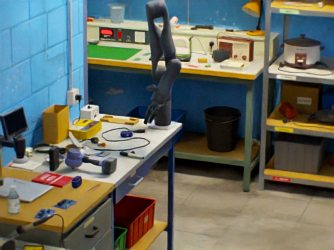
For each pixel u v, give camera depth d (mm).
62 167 4798
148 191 6789
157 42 5165
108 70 7622
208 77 6646
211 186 6893
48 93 5200
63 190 4482
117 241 5040
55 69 5246
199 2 7211
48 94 5202
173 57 5102
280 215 6407
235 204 6581
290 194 6761
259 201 6635
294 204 6589
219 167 7261
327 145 7197
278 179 6756
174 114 7399
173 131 5358
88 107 5536
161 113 5373
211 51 7056
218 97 7378
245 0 7088
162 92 5012
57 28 5208
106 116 5564
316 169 6752
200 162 7360
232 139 7053
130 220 5671
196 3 7221
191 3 7234
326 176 6737
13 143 4377
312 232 6150
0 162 4456
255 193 6774
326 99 6840
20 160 4374
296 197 6709
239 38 6977
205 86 7388
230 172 7163
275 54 7024
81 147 5021
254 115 7323
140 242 5403
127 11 7425
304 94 6858
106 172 4698
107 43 7310
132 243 5335
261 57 6946
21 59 4853
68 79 5419
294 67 6687
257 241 6018
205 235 6096
